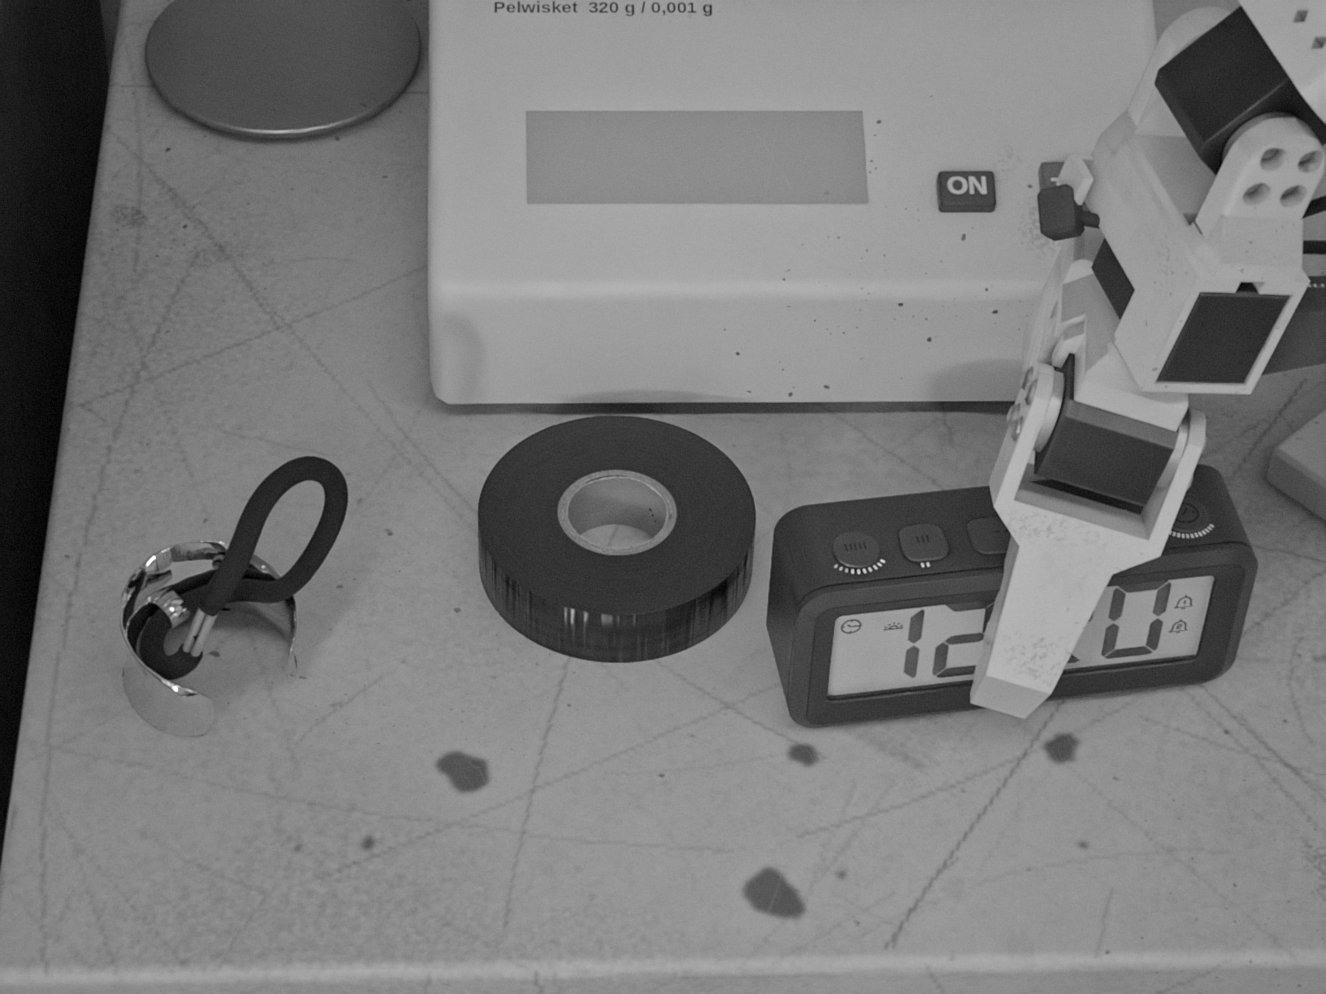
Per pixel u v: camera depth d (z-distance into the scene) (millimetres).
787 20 885
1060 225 743
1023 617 763
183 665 779
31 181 1165
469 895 763
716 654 821
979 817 785
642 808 784
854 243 856
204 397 884
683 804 785
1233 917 766
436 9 883
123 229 934
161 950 749
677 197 859
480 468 867
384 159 961
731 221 857
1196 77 712
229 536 846
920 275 853
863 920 762
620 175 861
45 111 1201
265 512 757
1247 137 697
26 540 1147
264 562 804
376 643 820
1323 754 804
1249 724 810
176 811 779
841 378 873
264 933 753
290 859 769
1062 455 747
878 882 770
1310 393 900
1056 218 744
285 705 804
